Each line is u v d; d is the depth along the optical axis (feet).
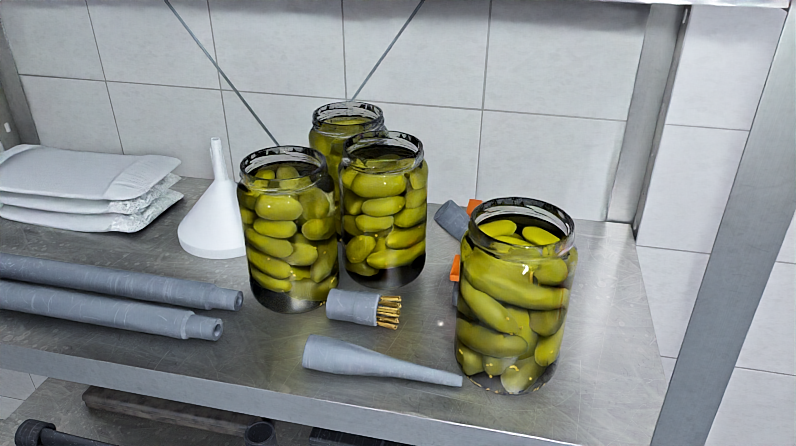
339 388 1.677
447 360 1.775
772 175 1.060
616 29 2.211
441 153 2.612
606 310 1.982
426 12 2.331
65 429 3.018
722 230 1.130
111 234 2.391
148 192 2.441
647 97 2.223
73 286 2.034
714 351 1.266
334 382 1.697
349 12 2.397
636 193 2.416
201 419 2.971
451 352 1.805
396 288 2.084
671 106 2.302
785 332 2.674
